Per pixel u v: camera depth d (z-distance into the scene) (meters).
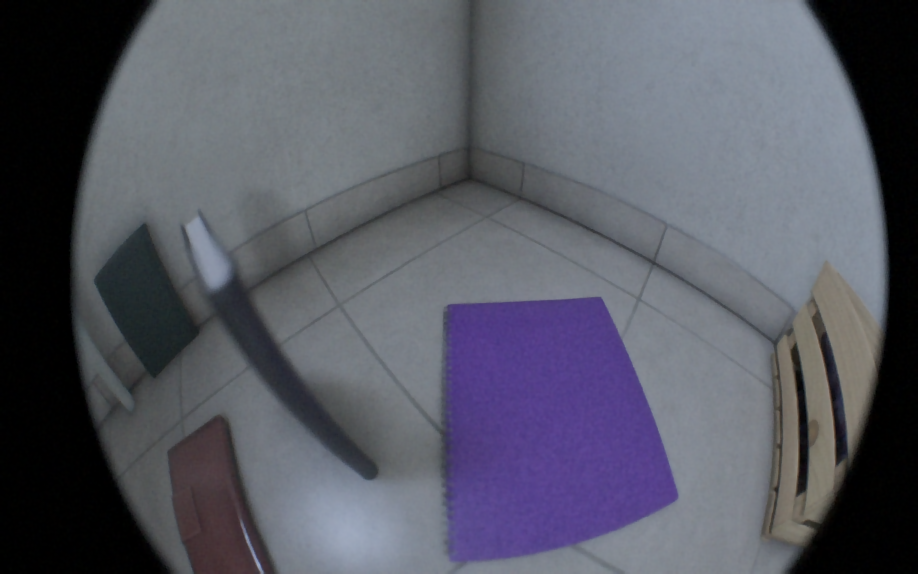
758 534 0.082
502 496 0.190
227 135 0.251
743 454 0.171
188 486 0.103
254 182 0.322
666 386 0.267
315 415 0.123
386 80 0.427
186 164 0.206
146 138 0.121
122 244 0.119
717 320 0.339
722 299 0.360
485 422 0.244
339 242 0.483
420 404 0.263
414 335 0.330
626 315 0.357
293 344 0.303
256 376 0.257
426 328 0.340
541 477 0.202
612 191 0.465
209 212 0.270
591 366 0.290
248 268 0.358
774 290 0.269
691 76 0.262
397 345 0.318
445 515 0.181
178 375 0.216
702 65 0.238
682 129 0.318
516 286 0.401
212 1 0.105
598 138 0.438
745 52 0.166
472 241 0.486
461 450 0.223
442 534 0.168
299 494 0.170
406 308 0.364
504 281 0.409
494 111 0.570
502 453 0.221
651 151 0.376
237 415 0.211
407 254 0.455
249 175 0.310
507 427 0.240
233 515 0.114
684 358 0.294
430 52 0.461
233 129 0.255
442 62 0.494
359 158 0.465
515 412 0.252
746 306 0.321
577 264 0.446
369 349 0.312
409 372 0.291
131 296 0.143
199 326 0.296
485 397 0.265
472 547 0.156
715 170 0.302
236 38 0.182
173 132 0.164
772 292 0.271
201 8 0.096
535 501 0.186
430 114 0.541
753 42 0.144
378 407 0.256
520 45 0.444
